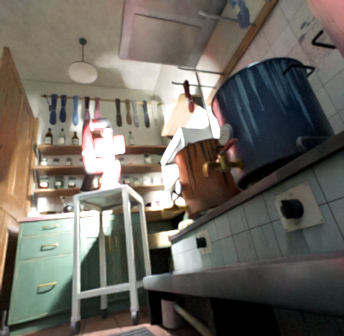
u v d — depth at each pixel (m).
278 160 0.736
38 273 1.887
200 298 1.104
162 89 3.485
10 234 2.093
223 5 1.832
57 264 1.951
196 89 2.371
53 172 2.766
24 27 2.664
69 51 3.016
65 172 2.818
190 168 1.327
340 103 1.008
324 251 0.508
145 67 3.453
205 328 0.792
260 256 0.702
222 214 0.906
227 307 0.592
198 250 1.116
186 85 1.818
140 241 2.231
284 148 0.734
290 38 1.252
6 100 2.063
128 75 3.538
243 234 0.780
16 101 2.327
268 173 0.786
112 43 3.012
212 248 0.985
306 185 0.543
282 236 0.619
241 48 1.620
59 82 3.444
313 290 0.304
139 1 1.697
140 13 1.783
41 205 2.652
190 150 1.354
